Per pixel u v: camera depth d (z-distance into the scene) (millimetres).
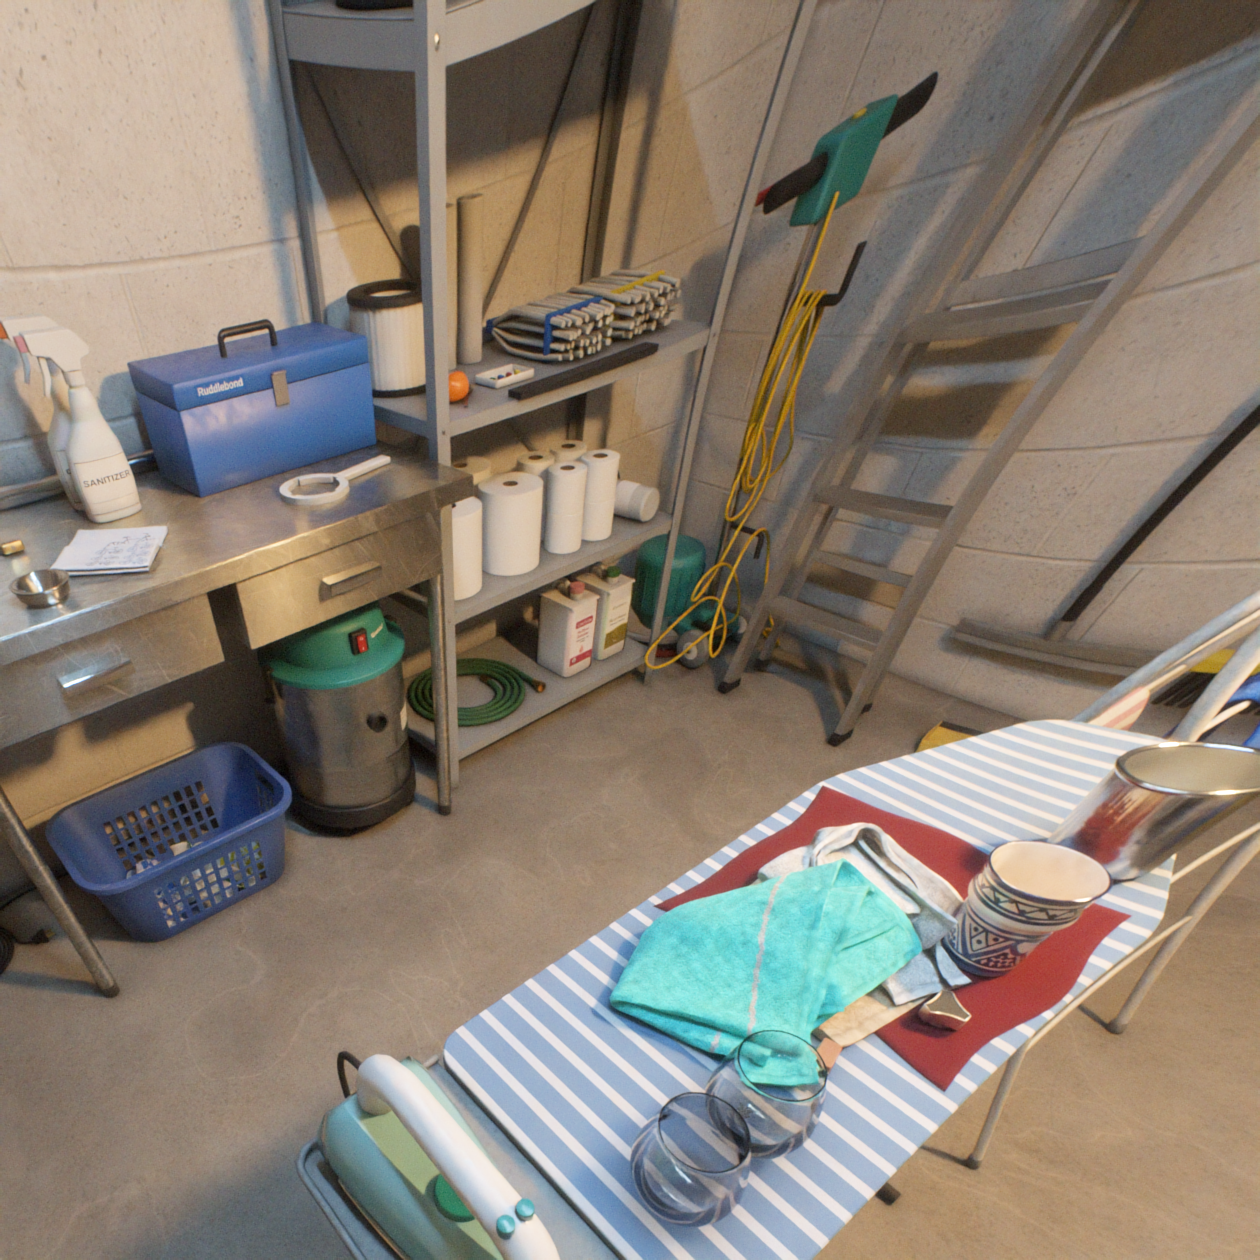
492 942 1922
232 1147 1592
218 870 1938
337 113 1671
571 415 2376
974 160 2106
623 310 1899
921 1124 629
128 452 1720
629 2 1949
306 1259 1430
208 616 1448
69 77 1465
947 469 2263
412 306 1684
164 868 1792
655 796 2262
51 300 1532
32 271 1506
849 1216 584
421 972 1872
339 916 2018
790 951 675
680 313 2440
